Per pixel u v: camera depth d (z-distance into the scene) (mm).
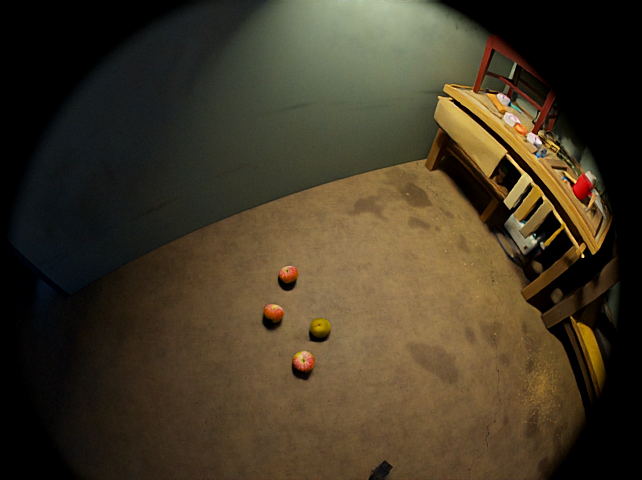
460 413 991
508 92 1104
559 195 771
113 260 1185
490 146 964
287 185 1381
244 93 832
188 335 1117
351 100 1048
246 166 1156
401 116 1235
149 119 730
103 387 979
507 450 888
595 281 747
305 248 1310
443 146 1404
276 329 1144
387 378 1065
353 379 1063
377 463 913
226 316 1160
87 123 581
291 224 1367
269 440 951
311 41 719
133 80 563
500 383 1039
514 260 1317
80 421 884
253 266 1264
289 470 900
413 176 1561
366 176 1535
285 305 1189
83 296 1167
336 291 1222
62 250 921
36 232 742
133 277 1225
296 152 1211
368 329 1153
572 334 973
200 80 703
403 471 893
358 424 986
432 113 1278
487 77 1076
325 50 774
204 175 1086
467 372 1069
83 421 887
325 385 1052
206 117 850
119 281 1213
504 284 1263
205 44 584
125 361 1045
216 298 1193
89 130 608
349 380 1062
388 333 1146
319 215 1396
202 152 980
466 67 988
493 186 1300
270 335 1132
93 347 1056
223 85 763
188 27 495
